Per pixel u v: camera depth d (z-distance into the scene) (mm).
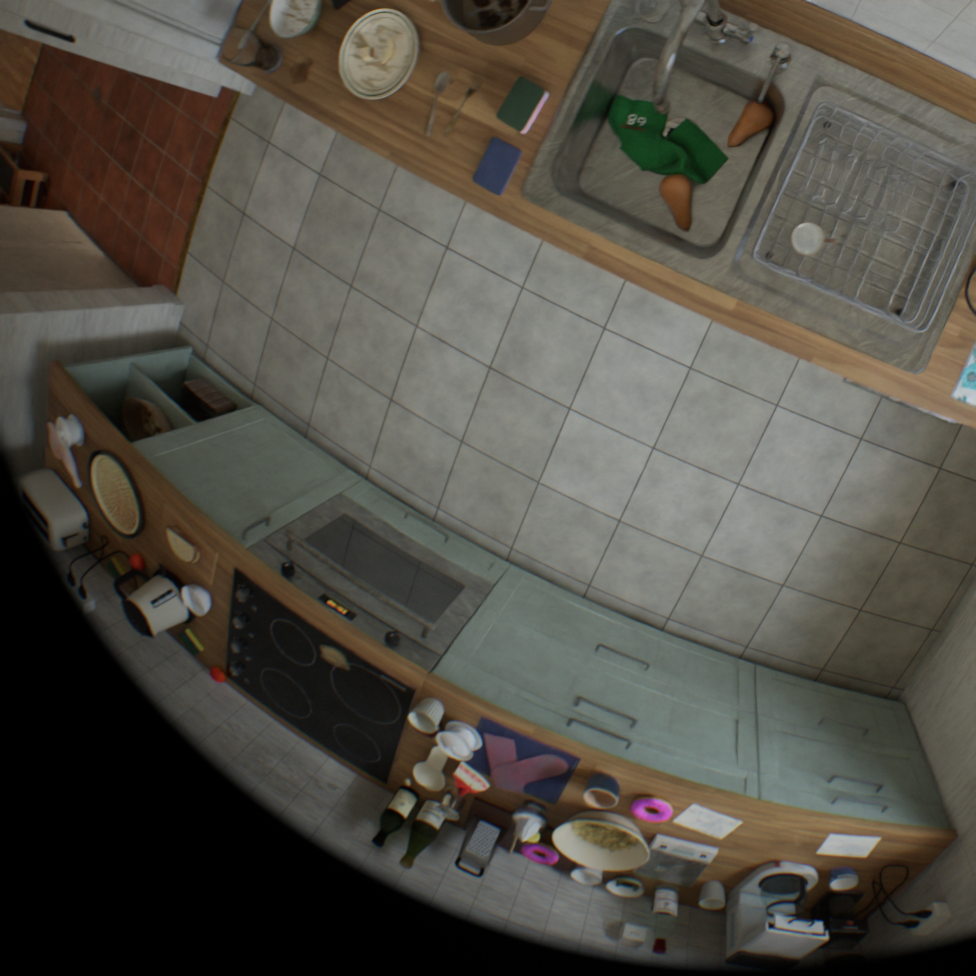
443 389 2223
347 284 2250
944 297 1354
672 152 1517
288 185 2278
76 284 1826
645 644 1935
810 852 1224
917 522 2193
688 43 1392
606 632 1915
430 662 1364
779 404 2228
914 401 1339
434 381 2225
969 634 1984
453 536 2055
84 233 2217
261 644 1256
